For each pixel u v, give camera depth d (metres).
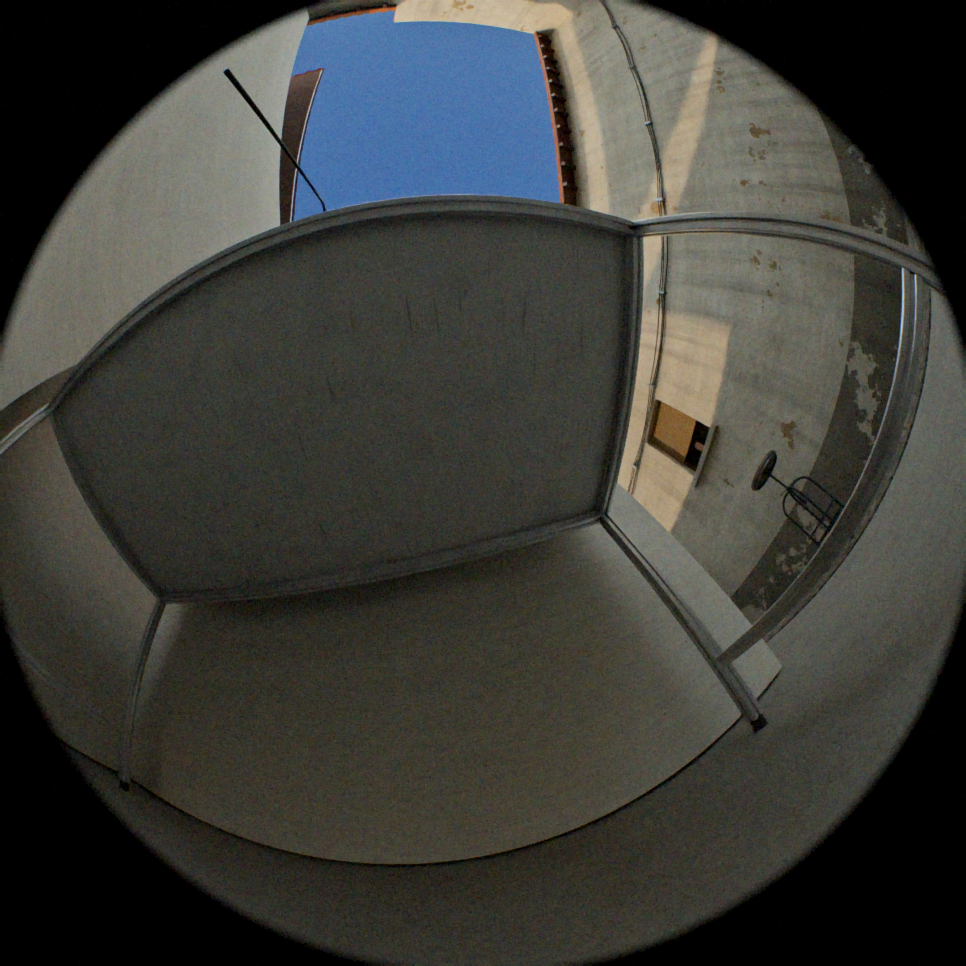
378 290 0.410
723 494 2.568
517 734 0.500
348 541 0.674
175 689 0.409
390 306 0.432
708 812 0.109
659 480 3.650
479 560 0.984
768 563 1.941
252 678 0.556
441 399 0.554
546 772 0.408
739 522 2.362
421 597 0.863
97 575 0.329
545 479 0.741
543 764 0.426
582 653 0.666
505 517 0.774
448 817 0.319
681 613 0.528
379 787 0.371
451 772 0.421
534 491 0.753
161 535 0.476
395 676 0.638
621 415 0.658
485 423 0.609
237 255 0.262
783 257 1.013
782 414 1.655
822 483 1.294
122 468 0.344
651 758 0.377
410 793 0.368
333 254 0.349
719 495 2.629
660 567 0.870
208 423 0.415
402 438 0.575
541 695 0.581
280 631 0.718
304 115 1.121
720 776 0.185
